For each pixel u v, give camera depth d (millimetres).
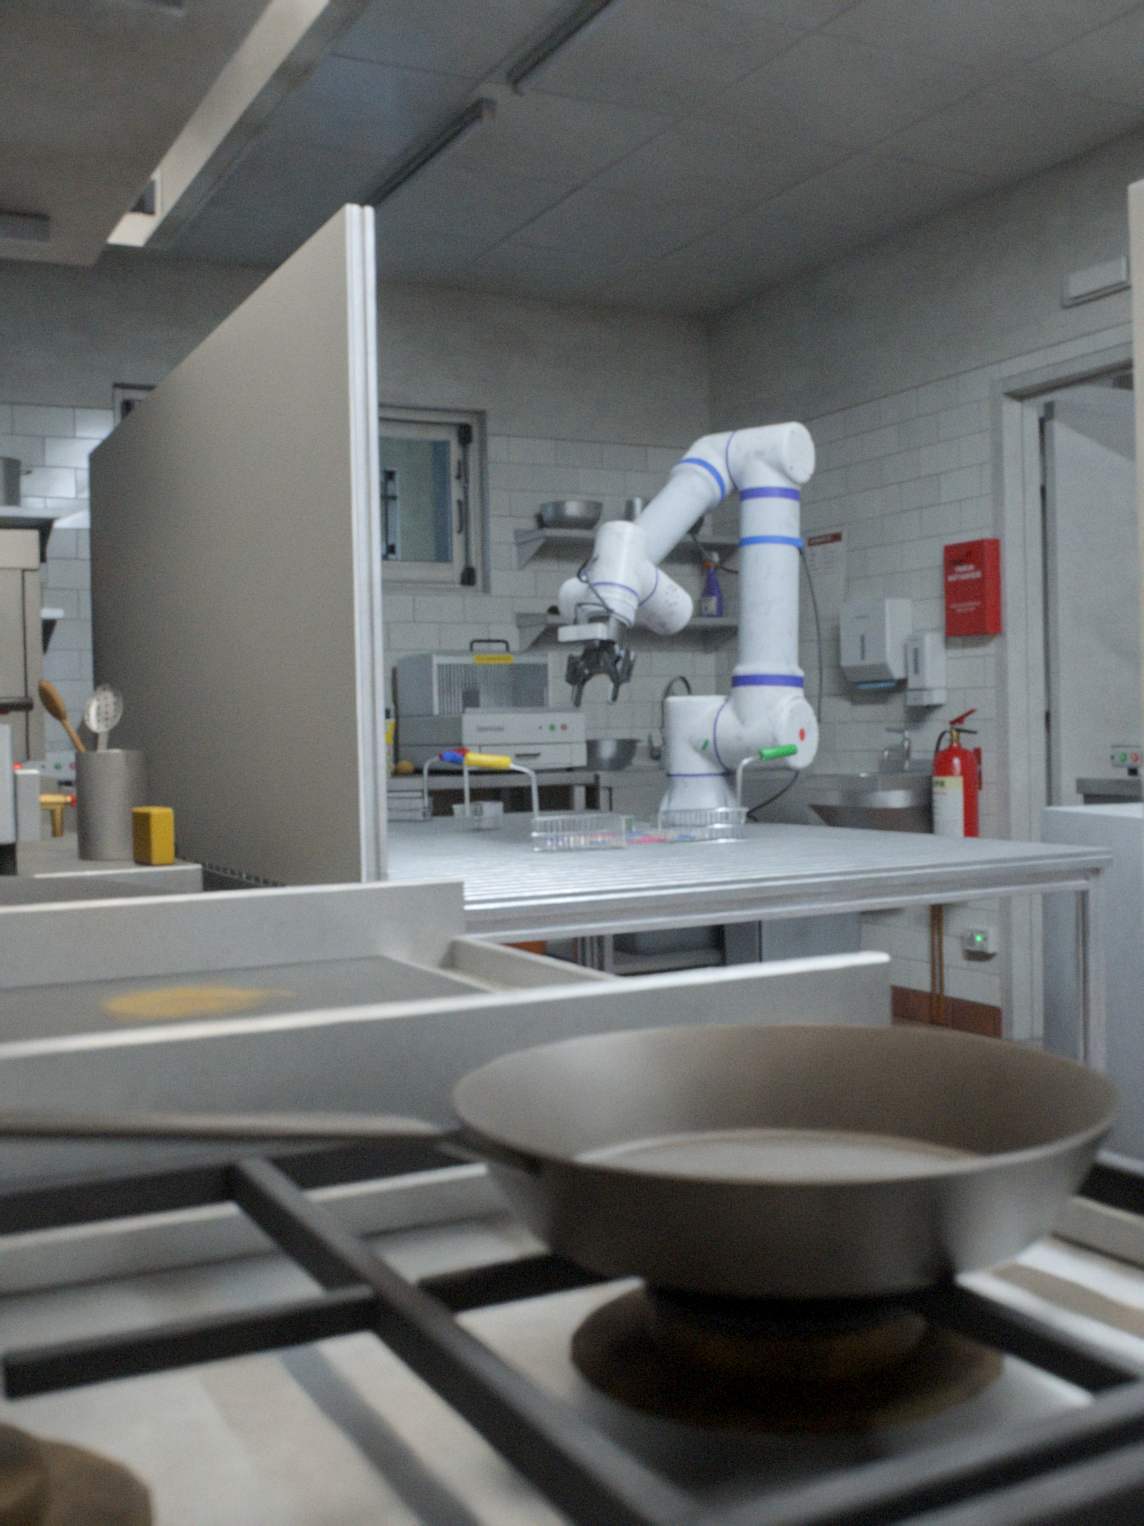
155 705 3079
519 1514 450
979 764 5090
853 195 4947
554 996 759
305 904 1302
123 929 1233
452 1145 472
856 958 846
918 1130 645
